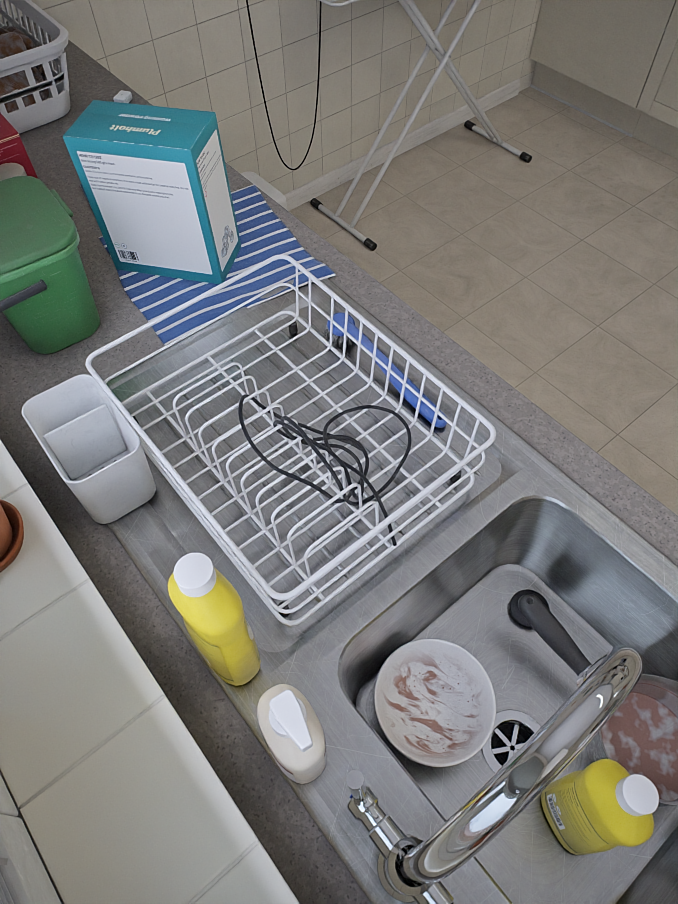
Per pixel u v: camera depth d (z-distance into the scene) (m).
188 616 0.556
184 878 0.482
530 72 3.095
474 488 0.836
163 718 0.546
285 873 0.601
